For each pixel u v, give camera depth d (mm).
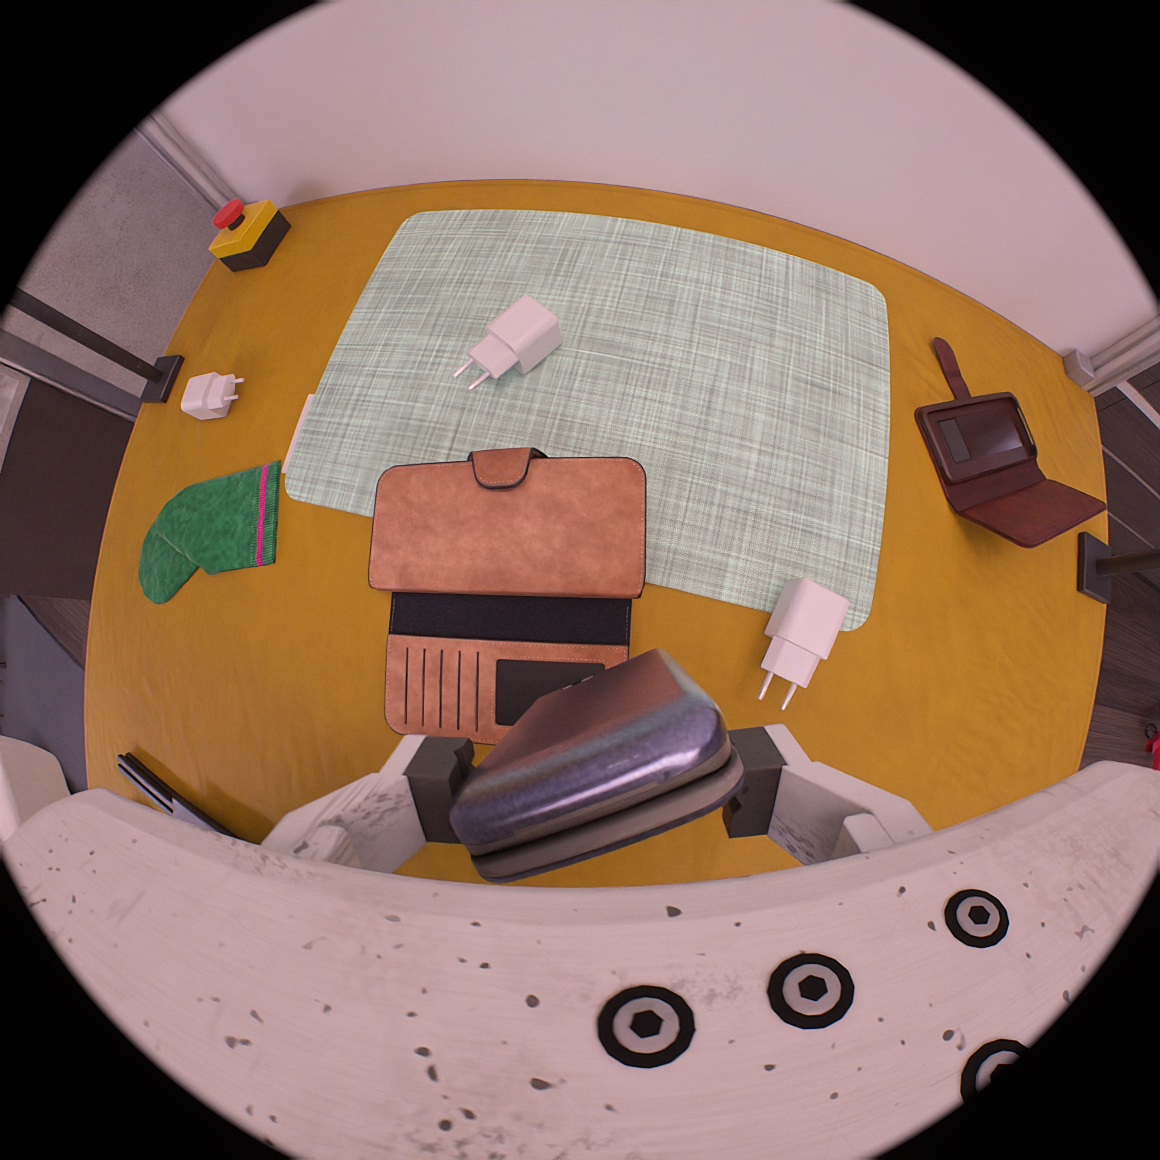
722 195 311
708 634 293
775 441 298
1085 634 261
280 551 323
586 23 156
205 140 223
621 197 328
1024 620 271
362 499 318
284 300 349
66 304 407
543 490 282
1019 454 277
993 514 250
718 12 127
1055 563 271
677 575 296
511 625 299
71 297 412
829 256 309
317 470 324
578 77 211
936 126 148
